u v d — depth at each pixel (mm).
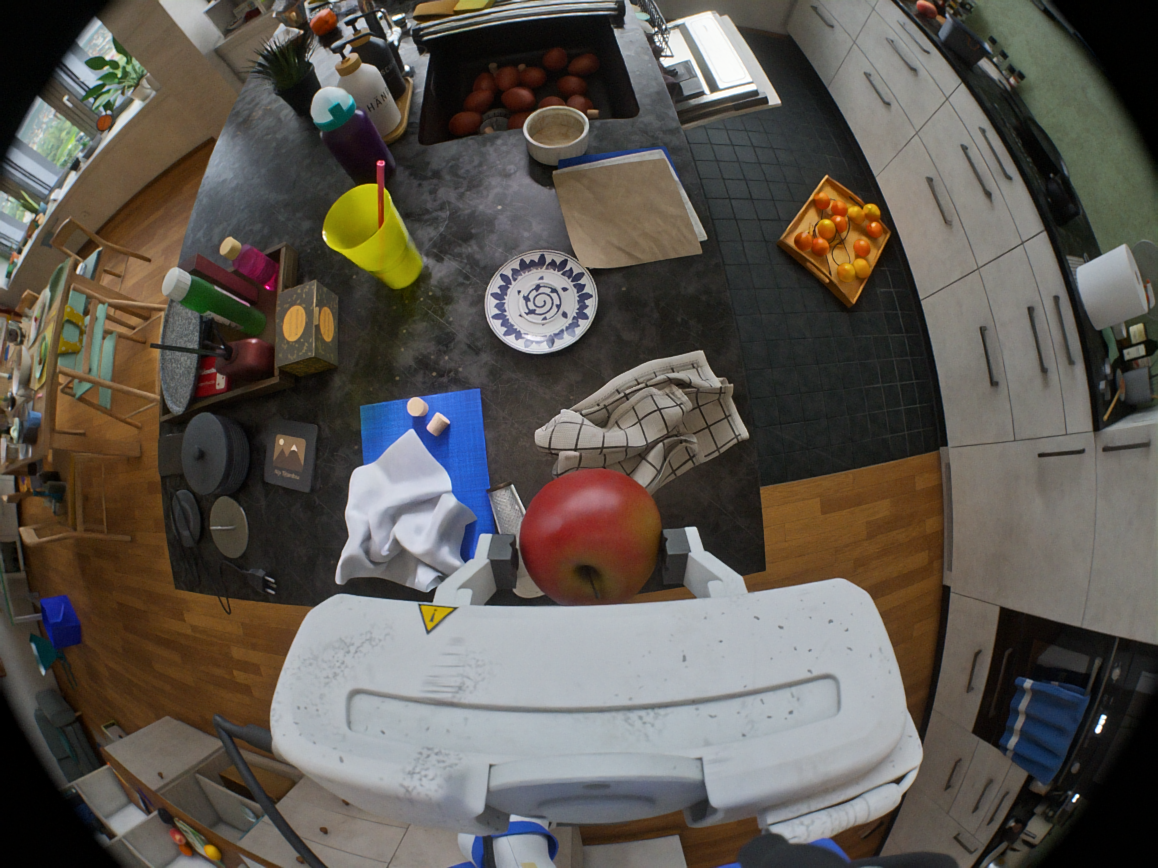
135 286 1559
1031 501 847
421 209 574
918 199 1200
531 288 550
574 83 761
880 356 1457
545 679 111
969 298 1077
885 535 1394
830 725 87
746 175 1531
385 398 548
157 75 778
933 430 1427
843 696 94
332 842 827
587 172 572
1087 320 552
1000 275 888
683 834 1280
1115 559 412
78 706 1241
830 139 1557
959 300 1134
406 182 580
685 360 543
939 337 1295
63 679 1264
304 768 71
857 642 109
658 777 75
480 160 580
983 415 1095
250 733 89
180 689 1340
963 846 523
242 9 907
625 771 75
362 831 941
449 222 571
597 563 166
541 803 85
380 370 552
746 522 529
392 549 474
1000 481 1012
